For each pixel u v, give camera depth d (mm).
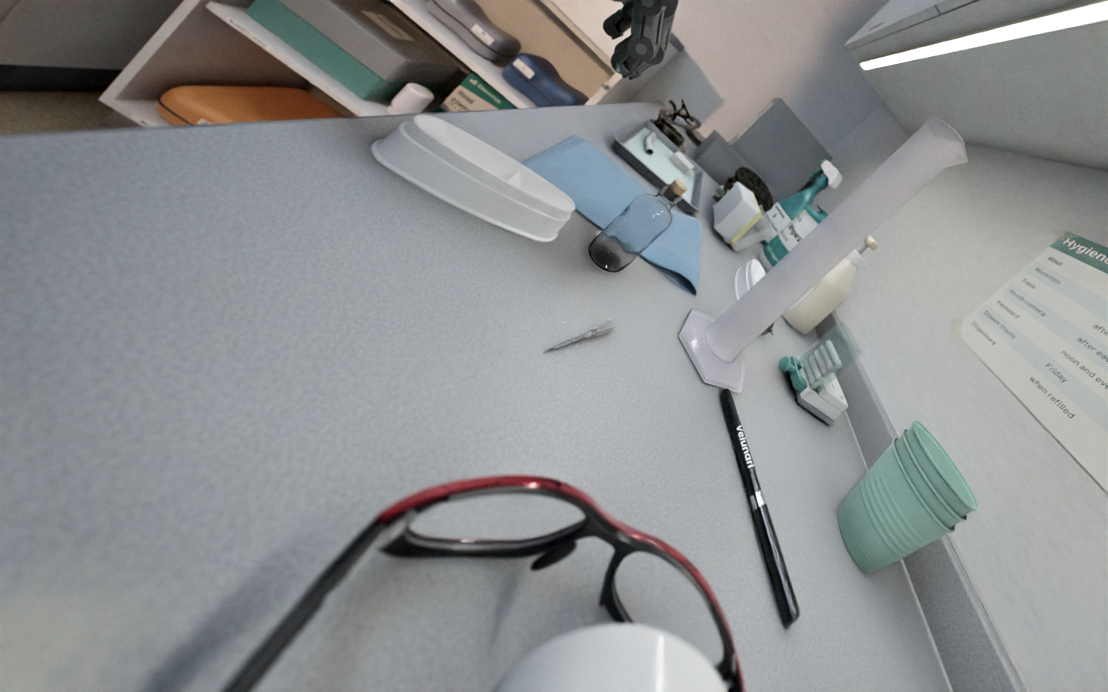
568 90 947
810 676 185
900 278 619
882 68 826
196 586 85
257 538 96
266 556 95
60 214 108
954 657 265
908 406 446
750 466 249
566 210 264
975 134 705
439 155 215
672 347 293
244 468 102
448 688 101
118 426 92
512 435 159
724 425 274
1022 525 303
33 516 78
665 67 1203
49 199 109
